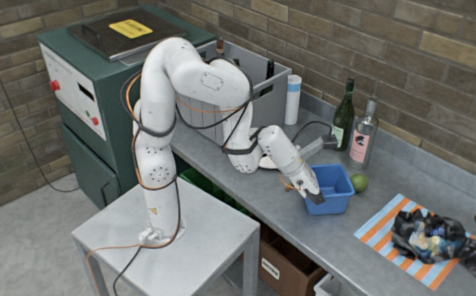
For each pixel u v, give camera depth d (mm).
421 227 1242
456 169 1443
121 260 1212
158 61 984
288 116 1752
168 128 1044
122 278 1208
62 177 2820
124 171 2004
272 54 1900
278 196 1442
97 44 1871
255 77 1751
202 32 2038
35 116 2474
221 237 1278
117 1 2496
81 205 2600
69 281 2175
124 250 1240
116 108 1804
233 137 1109
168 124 1037
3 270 2228
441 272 1201
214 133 1640
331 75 1698
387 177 1518
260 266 1876
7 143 2432
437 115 1429
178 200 1130
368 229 1325
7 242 2375
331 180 1453
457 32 1268
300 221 1353
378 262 1229
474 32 1229
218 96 954
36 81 2381
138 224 1319
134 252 1234
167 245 1157
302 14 1675
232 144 1118
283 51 1841
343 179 1391
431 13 1298
